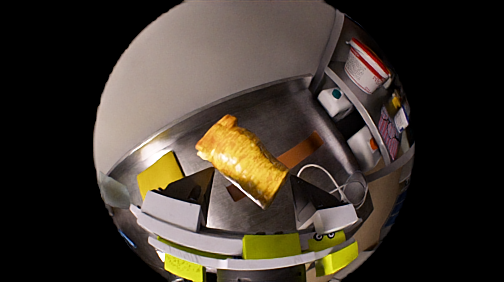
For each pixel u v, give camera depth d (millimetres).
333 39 289
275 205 363
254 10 175
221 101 384
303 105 494
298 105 492
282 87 451
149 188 340
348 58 355
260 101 470
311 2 135
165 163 368
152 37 117
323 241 72
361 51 241
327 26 250
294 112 478
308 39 310
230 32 220
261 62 351
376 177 361
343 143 444
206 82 328
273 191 124
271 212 355
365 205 353
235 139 127
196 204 79
